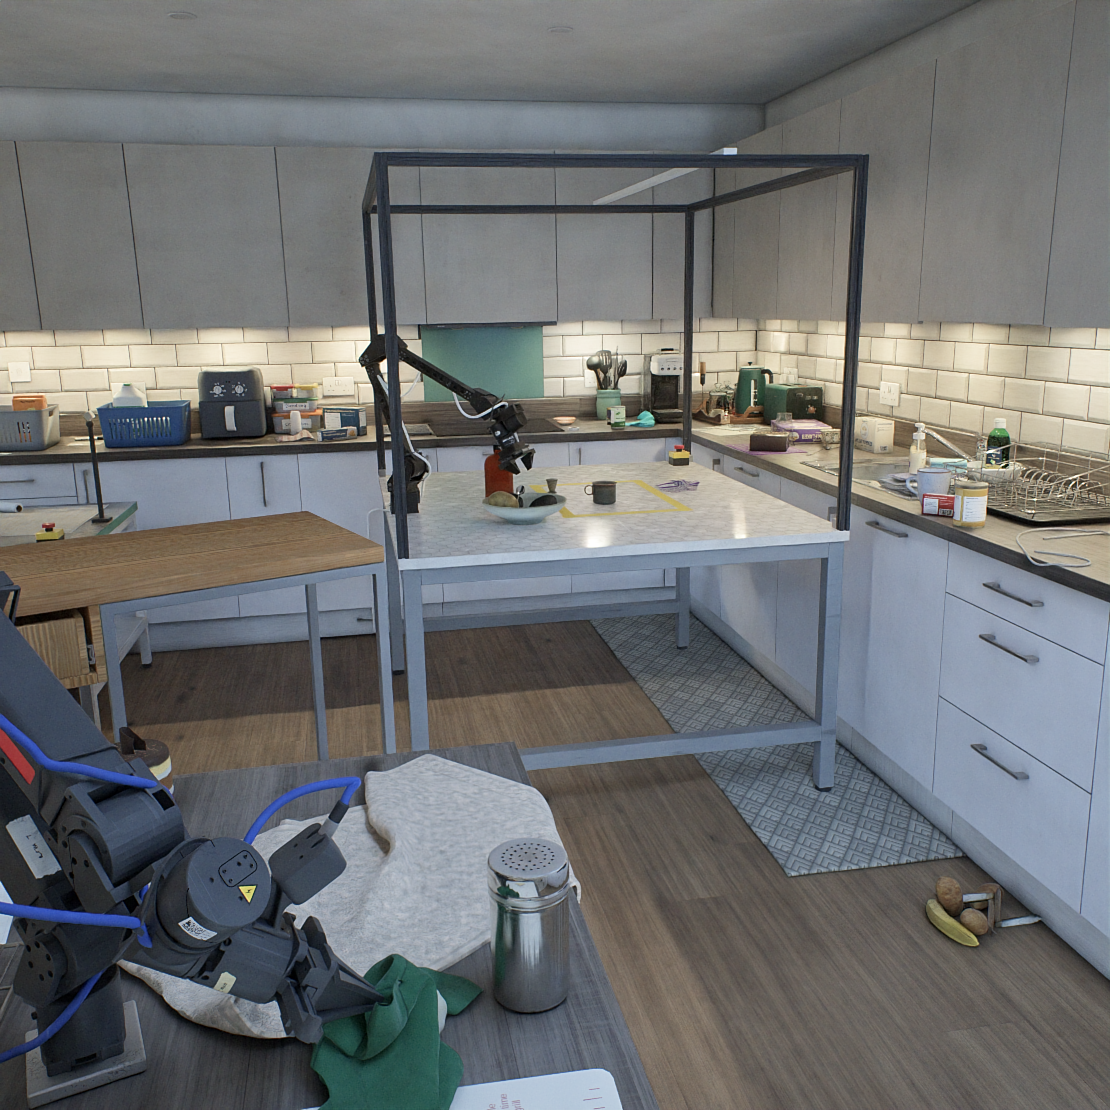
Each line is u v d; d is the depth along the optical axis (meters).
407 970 0.867
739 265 4.669
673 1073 2.122
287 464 4.615
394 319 2.702
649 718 3.892
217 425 4.765
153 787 0.783
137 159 4.429
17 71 4.322
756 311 4.510
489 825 1.211
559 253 4.847
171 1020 0.903
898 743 3.109
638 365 5.426
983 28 3.514
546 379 5.353
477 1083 0.822
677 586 4.579
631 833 3.060
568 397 5.391
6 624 0.827
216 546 2.324
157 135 4.773
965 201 2.984
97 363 4.928
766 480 3.961
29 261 4.437
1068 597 2.331
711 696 4.082
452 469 4.761
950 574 2.779
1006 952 2.493
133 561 2.202
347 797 0.803
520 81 4.588
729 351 5.510
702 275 4.999
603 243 4.876
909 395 4.080
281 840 1.159
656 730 3.783
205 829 1.226
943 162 3.080
